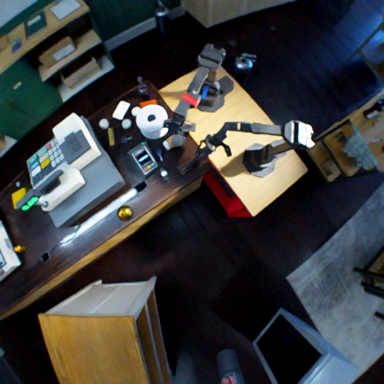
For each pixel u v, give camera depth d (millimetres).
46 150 886
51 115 2019
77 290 1836
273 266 1883
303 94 2071
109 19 1707
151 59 2093
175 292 1852
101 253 1726
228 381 1334
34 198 692
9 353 1718
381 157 1129
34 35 1130
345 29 2230
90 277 1853
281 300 1848
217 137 866
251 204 1165
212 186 1801
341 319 1817
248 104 1227
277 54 2125
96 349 945
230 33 2148
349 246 1900
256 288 1861
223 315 1832
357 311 1823
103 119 1031
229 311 1836
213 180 1807
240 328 1818
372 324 1801
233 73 1802
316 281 1863
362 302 1834
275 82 2079
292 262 1887
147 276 1864
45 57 1395
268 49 2131
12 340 1742
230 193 1695
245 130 815
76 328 955
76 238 990
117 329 961
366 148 1096
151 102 1027
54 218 887
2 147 1831
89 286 1606
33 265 969
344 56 2161
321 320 1818
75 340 947
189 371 1762
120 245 1890
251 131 808
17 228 988
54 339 943
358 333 1793
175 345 1794
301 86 2082
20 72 1263
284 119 2033
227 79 1186
